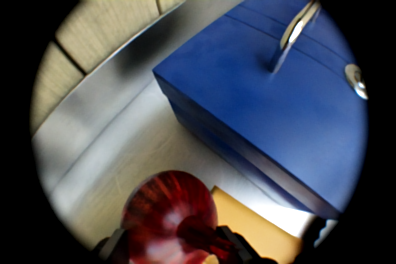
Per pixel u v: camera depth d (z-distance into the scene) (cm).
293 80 9.6
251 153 9.2
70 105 13.2
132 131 18.4
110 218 14.5
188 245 7.7
